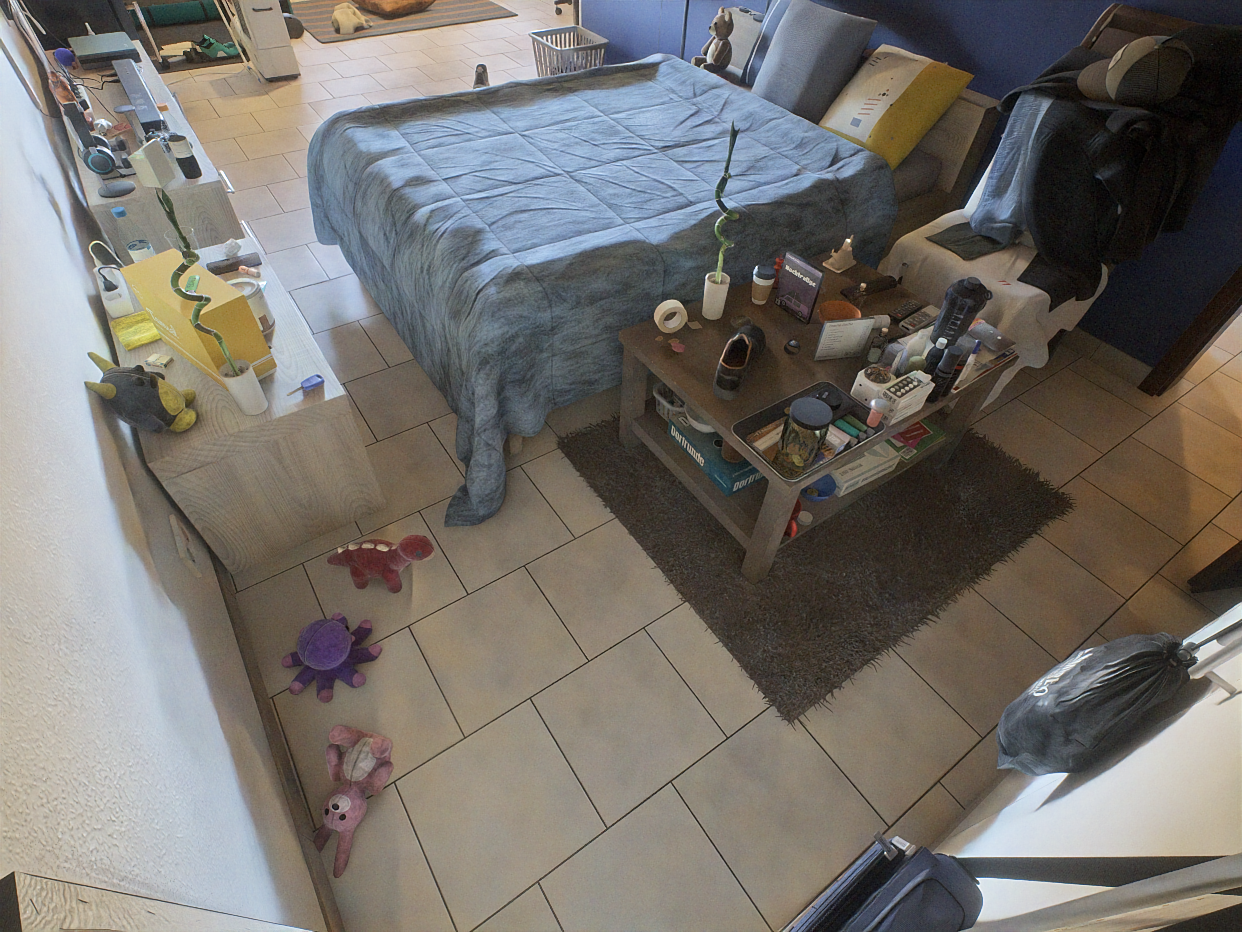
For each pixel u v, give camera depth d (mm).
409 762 1449
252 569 1768
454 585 1759
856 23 2478
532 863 1327
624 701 1561
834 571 1809
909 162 2510
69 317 1441
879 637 1694
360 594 1729
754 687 1598
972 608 1773
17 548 732
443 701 1544
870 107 2447
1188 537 1970
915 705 1583
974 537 1906
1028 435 2248
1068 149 1939
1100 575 1863
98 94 2702
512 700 1553
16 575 703
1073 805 775
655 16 3776
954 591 1803
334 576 1763
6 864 491
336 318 2547
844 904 688
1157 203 1904
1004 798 1166
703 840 1367
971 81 2508
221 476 1535
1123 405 2377
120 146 2323
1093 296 2147
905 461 1932
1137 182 1856
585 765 1459
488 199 2066
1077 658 947
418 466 2043
